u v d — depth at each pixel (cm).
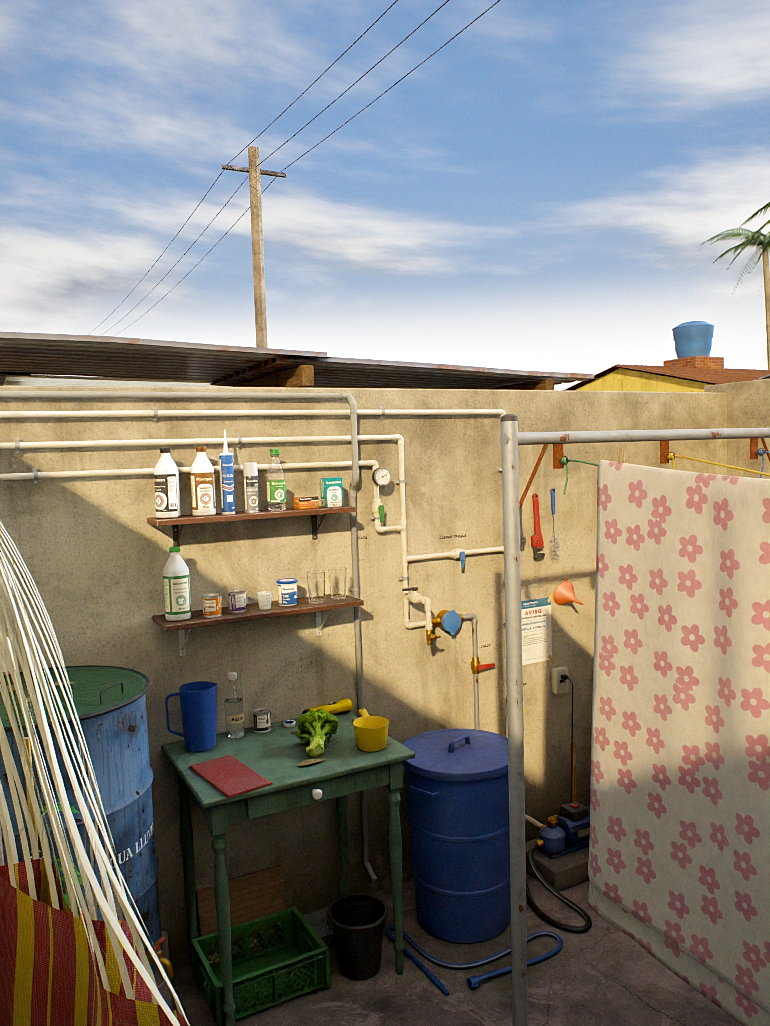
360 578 314.9
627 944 283.6
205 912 288.5
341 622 312.0
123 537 270.8
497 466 343.7
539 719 362.5
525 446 350.4
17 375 341.7
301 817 308.1
